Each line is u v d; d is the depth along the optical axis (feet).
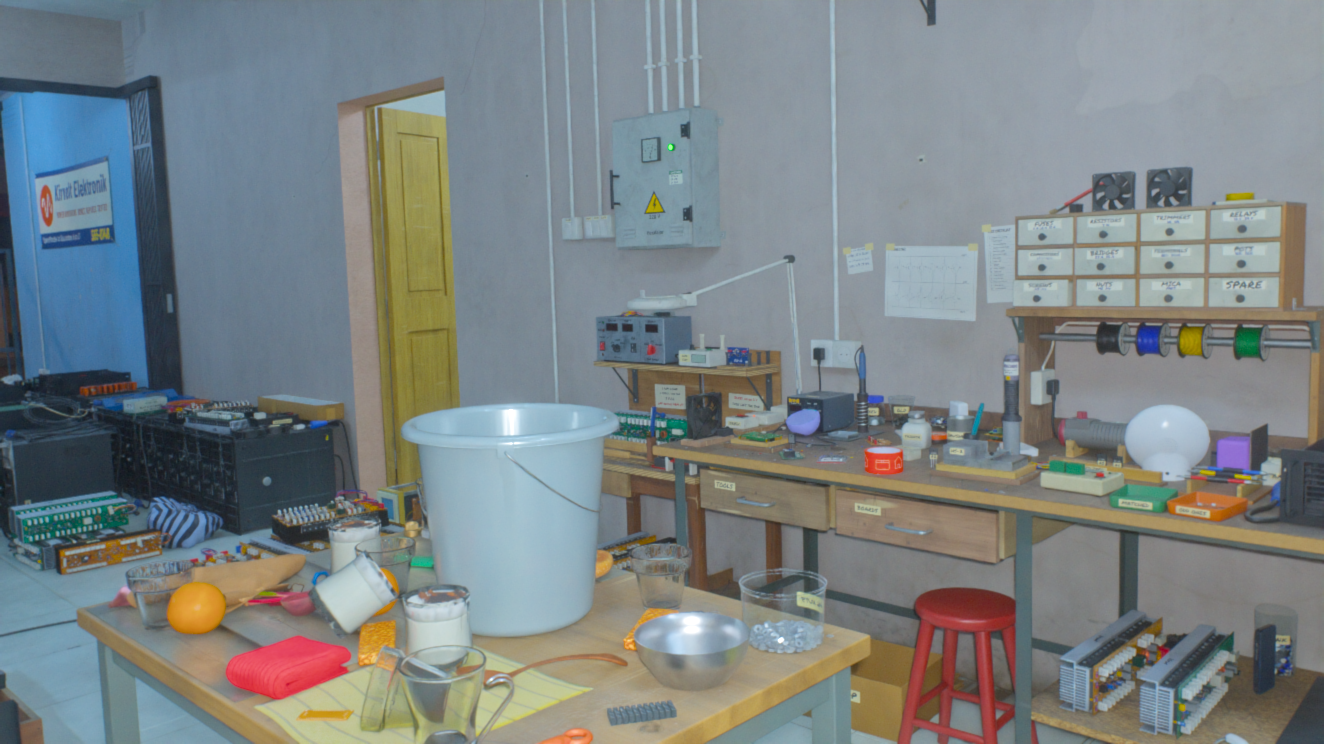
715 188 12.179
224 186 21.387
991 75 9.799
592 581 4.581
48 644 12.354
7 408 19.997
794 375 11.727
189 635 4.509
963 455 8.030
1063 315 8.630
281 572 5.171
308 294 19.353
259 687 3.794
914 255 10.531
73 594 14.287
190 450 18.351
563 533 4.341
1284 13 8.106
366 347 18.649
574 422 4.905
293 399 19.968
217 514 17.782
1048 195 9.529
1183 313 7.982
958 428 9.100
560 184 14.177
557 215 14.279
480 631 4.355
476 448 4.116
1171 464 7.693
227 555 13.542
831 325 11.317
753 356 12.007
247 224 20.824
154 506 16.527
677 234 12.060
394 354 18.940
